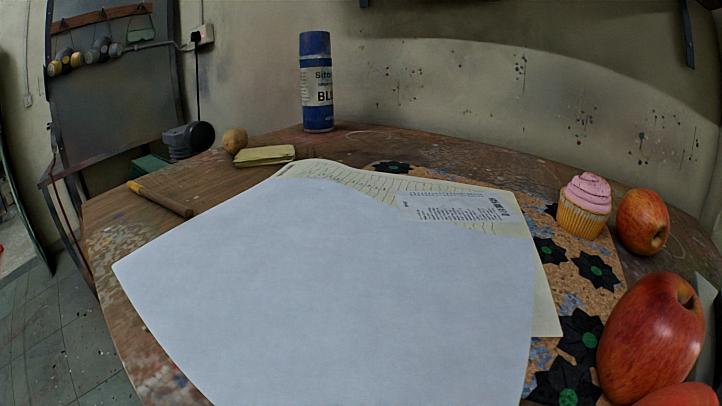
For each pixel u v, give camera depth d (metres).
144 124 1.072
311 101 0.521
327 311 0.146
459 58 0.459
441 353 0.116
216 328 0.137
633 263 0.146
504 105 0.444
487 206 0.246
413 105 0.569
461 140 0.499
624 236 0.158
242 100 0.936
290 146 0.423
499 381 0.095
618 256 0.160
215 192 0.308
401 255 0.188
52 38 0.511
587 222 0.176
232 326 0.139
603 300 0.120
